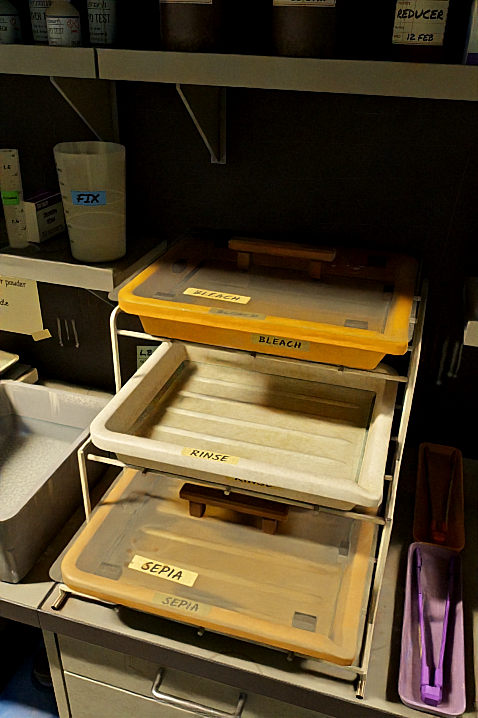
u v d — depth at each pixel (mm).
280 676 659
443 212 835
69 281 842
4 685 1288
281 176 876
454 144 793
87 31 862
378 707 632
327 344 670
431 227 849
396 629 713
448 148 798
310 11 649
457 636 698
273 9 671
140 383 783
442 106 778
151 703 784
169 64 673
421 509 881
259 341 696
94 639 717
